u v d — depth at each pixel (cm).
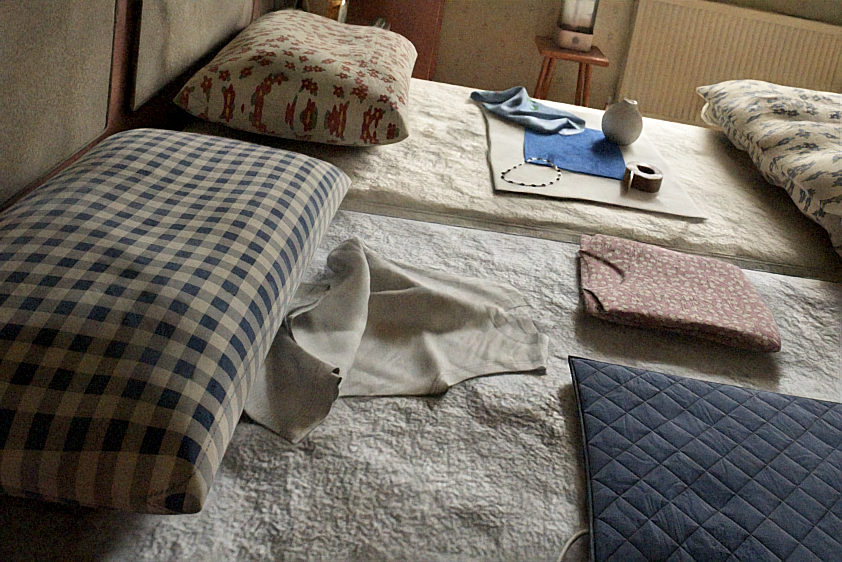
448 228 135.9
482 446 85.2
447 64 381.2
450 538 72.9
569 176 170.7
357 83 155.6
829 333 126.5
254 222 92.5
